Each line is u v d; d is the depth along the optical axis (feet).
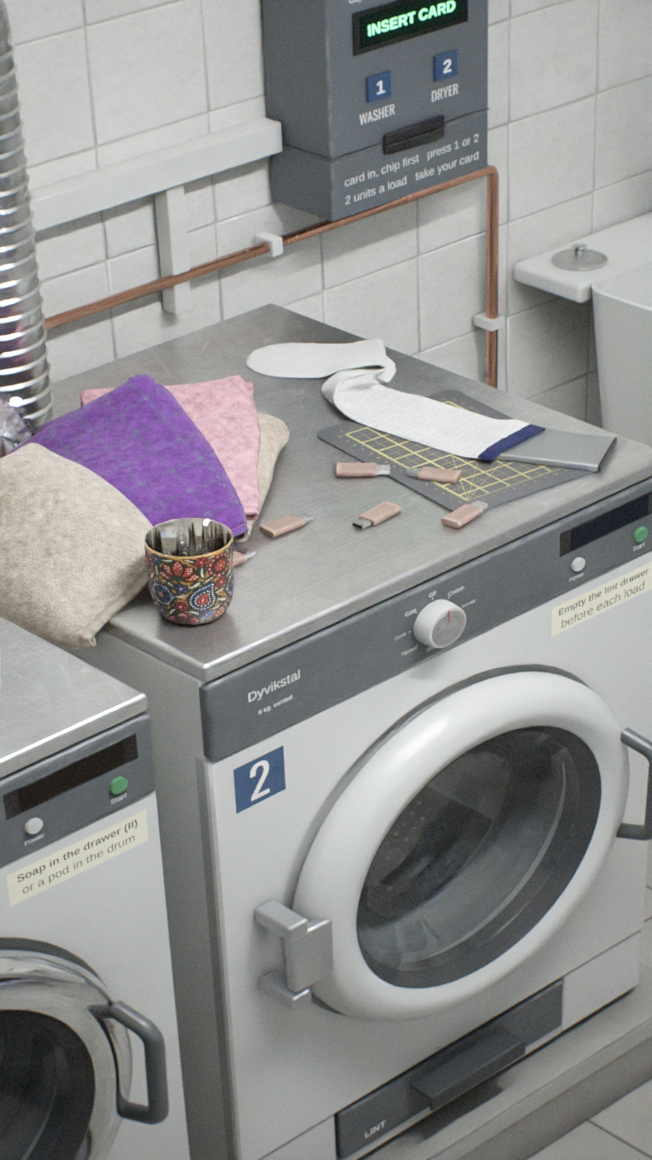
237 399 8.765
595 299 10.863
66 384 9.414
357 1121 9.370
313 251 10.320
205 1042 8.783
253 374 9.452
